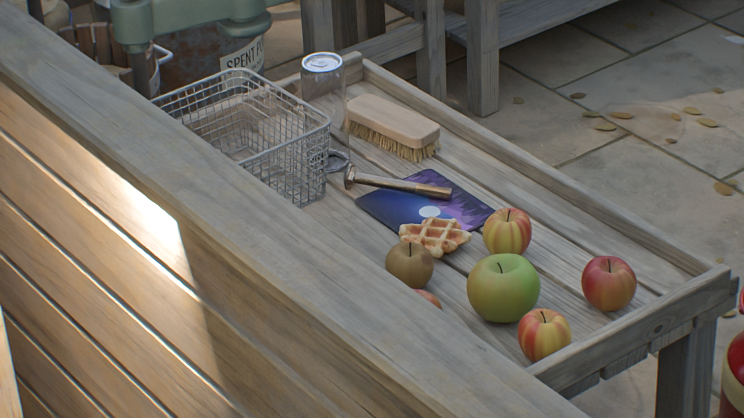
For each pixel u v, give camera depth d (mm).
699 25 4728
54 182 2253
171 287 2054
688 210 3932
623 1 4865
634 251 2312
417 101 2650
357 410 1764
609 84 4454
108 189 2105
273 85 2484
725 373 2863
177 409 2188
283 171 2528
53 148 2209
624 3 4853
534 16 4359
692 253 2249
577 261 2298
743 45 4608
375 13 4604
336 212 2427
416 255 2233
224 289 1928
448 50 4655
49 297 2459
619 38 4673
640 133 4235
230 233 1734
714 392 3377
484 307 2151
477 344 1560
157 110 1959
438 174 2494
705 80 4454
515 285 2135
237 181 1819
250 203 1781
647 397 3364
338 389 1783
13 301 2588
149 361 2207
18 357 2673
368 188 2478
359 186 2483
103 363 2356
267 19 2798
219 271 1921
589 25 4747
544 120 4309
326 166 2430
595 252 2316
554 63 4568
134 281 2147
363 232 2380
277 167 2356
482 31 4194
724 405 2891
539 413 1473
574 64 4559
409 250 2248
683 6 4827
